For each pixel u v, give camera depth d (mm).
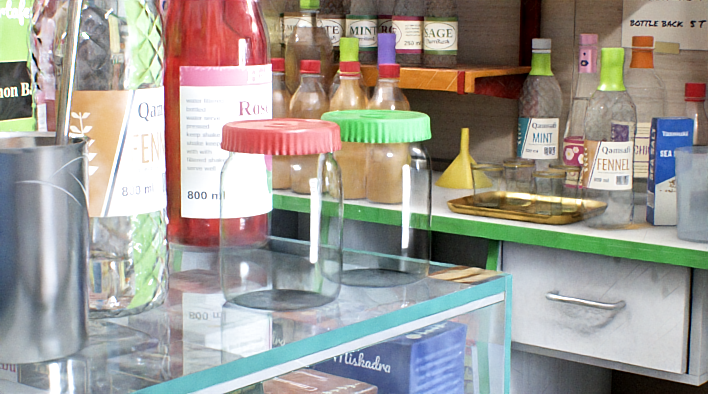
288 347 702
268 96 942
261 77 930
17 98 877
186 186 924
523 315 2025
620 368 1953
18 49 874
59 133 696
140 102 737
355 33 2404
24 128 885
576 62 2363
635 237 1889
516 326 2035
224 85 912
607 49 1924
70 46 694
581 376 2289
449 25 2295
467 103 2515
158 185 756
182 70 912
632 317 1911
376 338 766
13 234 646
